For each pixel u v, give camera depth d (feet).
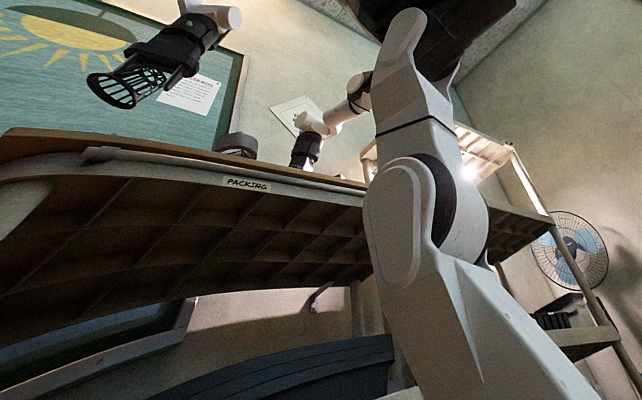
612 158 7.904
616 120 8.161
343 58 8.218
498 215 5.213
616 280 7.037
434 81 2.428
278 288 3.638
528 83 10.276
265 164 2.617
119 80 2.227
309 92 6.448
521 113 10.031
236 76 5.424
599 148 8.177
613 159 7.882
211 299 3.428
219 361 3.246
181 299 3.273
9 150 1.980
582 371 6.682
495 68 11.444
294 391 2.069
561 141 8.873
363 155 5.679
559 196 8.385
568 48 9.810
